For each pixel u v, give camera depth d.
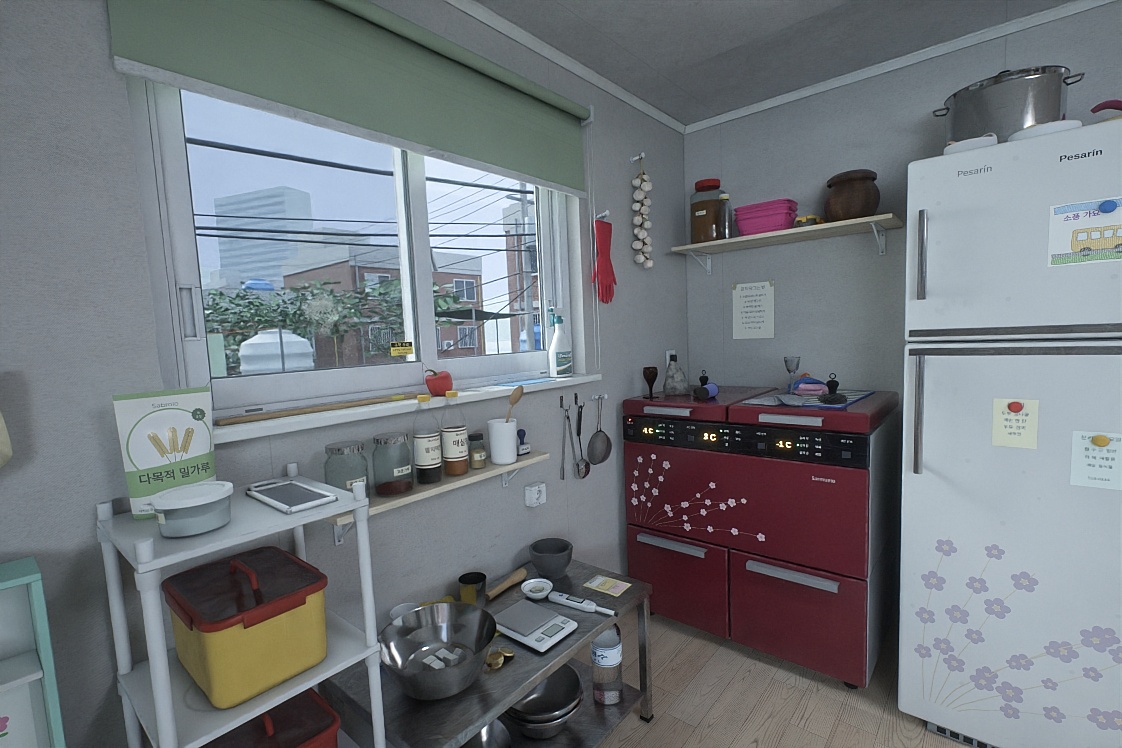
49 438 0.919
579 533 2.102
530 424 1.864
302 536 1.223
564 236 2.075
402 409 1.393
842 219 2.065
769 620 1.892
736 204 2.537
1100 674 1.321
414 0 1.455
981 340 1.461
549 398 1.938
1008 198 1.344
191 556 0.791
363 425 1.373
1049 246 1.303
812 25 1.801
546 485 1.939
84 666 0.963
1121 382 1.247
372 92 1.347
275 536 1.213
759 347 2.534
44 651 0.834
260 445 1.183
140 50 0.986
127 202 0.992
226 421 1.151
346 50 1.293
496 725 1.414
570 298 2.114
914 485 1.542
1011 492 1.399
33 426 0.904
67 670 0.946
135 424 0.941
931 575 1.536
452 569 1.613
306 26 1.219
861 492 1.654
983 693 1.484
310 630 0.960
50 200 0.912
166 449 0.964
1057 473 1.336
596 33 1.790
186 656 0.957
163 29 1.012
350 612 1.360
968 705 1.510
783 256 2.420
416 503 1.506
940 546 1.514
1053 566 1.359
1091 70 1.731
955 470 1.474
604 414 2.212
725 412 1.929
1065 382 1.310
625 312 2.313
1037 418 1.350
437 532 1.565
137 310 1.008
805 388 2.066
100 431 0.971
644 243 2.312
